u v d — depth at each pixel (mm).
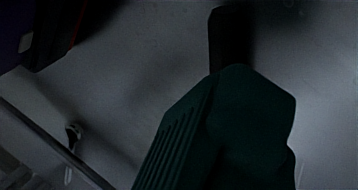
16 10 139
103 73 210
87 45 203
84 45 204
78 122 247
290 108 88
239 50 148
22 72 241
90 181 249
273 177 87
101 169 267
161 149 98
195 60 178
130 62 197
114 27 188
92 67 211
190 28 169
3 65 155
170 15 170
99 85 218
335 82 155
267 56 161
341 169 178
